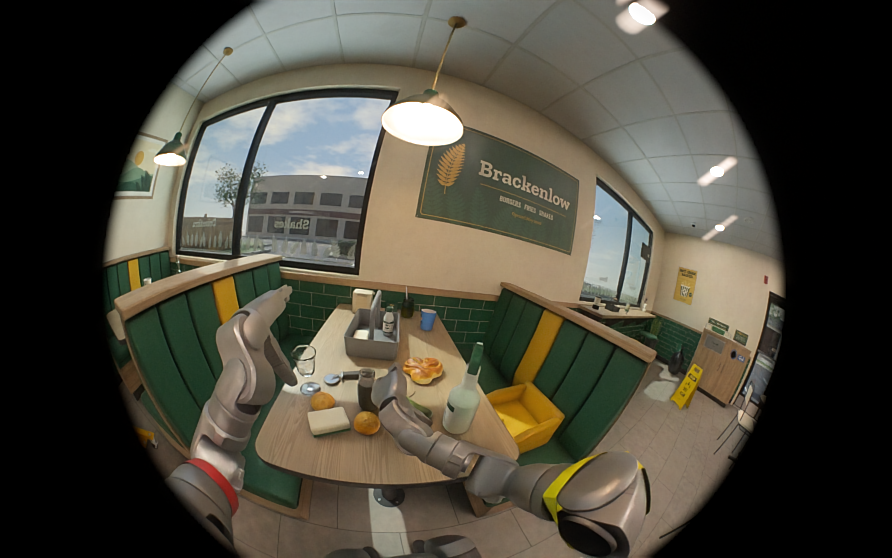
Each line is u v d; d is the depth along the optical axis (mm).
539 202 1469
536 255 1580
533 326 1098
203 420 57
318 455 285
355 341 715
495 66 830
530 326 1120
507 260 1521
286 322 1135
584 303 1900
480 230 1411
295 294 1177
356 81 879
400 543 335
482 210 1373
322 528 285
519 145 1315
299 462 243
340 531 311
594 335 705
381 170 1147
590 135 1271
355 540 288
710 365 880
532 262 1585
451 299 1473
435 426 479
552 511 71
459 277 1456
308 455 273
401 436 242
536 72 773
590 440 502
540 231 1532
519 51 611
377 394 345
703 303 1443
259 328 162
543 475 116
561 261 1669
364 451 345
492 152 1279
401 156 1152
